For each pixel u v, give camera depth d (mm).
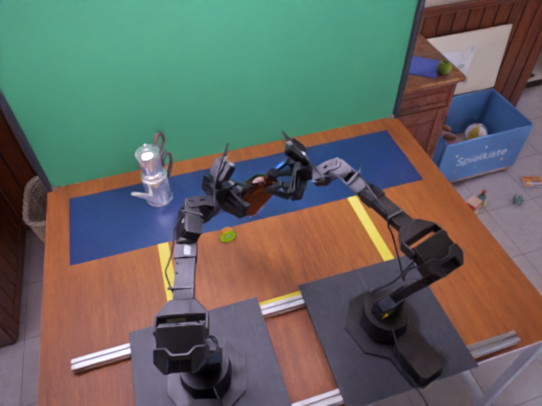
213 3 1435
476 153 2757
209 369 1140
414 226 999
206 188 1164
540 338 1314
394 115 2009
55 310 1391
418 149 1882
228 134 1824
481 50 2776
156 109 1643
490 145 2744
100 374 1255
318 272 1476
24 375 2119
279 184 1183
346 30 1650
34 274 2500
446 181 1753
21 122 1521
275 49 1617
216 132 1799
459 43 2693
